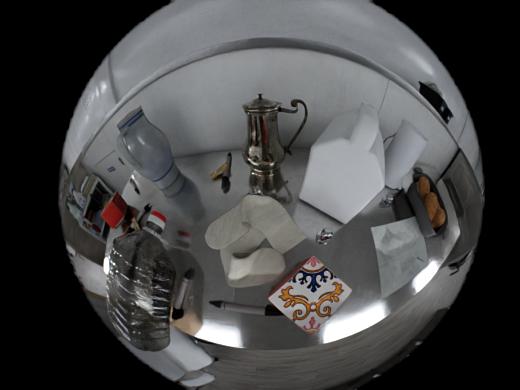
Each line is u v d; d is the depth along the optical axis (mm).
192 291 216
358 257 256
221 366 382
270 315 187
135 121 187
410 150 237
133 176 434
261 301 216
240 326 178
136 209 331
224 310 199
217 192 370
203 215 329
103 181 530
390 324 491
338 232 297
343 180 217
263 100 235
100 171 425
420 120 265
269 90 306
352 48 301
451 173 354
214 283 234
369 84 243
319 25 231
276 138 307
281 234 298
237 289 230
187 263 254
